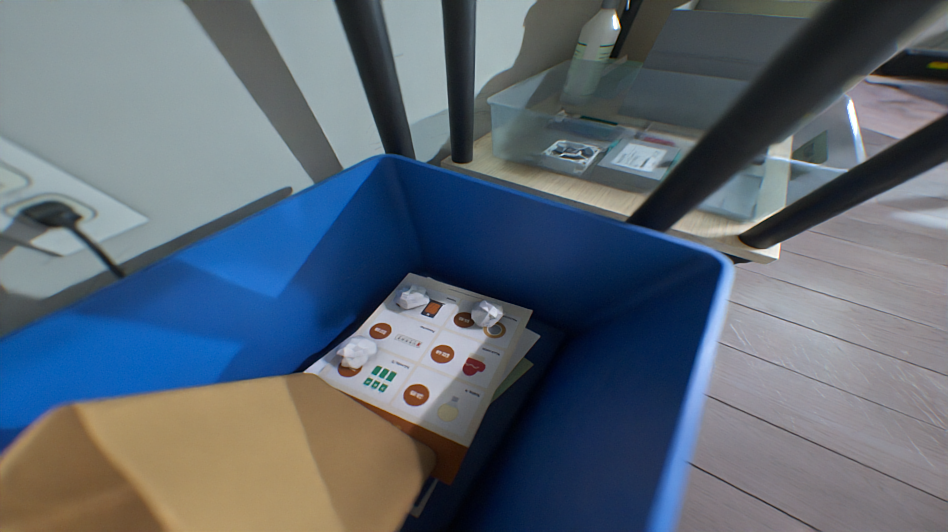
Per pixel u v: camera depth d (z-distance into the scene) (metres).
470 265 0.440
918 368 0.431
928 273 0.555
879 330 0.473
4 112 0.171
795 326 0.479
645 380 0.191
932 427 0.379
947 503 0.328
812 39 0.124
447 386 0.328
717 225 0.374
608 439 0.180
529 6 0.493
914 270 0.560
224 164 0.276
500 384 0.356
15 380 0.183
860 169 0.247
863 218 0.665
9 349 0.173
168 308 0.231
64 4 0.165
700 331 0.177
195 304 0.247
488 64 0.500
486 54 0.480
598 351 0.301
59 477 0.167
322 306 0.382
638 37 0.782
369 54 0.242
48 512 0.175
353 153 0.388
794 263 0.573
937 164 0.218
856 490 0.336
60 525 0.176
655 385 0.178
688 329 0.190
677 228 0.371
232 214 0.311
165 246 0.279
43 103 0.179
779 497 0.332
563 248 0.298
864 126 0.989
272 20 0.240
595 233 0.259
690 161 0.191
